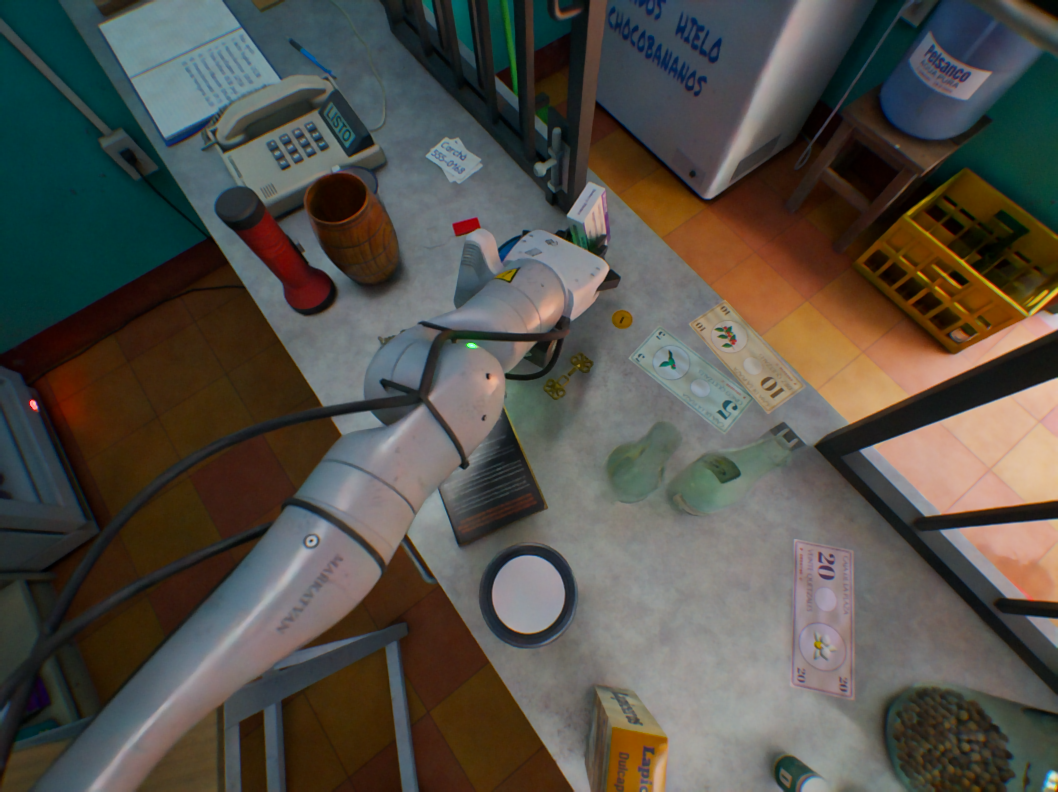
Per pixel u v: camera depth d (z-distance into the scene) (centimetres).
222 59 82.7
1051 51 23.3
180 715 21.0
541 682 53.3
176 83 81.1
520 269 45.1
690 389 63.6
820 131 171.0
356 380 65.0
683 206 183.9
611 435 61.9
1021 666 52.8
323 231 58.1
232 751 58.5
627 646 54.2
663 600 55.6
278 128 74.3
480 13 60.2
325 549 26.1
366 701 133.9
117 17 86.8
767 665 53.3
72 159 127.4
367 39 85.3
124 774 19.3
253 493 152.7
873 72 162.0
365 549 27.3
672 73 157.6
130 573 145.9
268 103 72.5
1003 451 152.2
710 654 53.8
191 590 144.0
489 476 58.4
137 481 154.7
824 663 53.3
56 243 140.0
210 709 22.5
